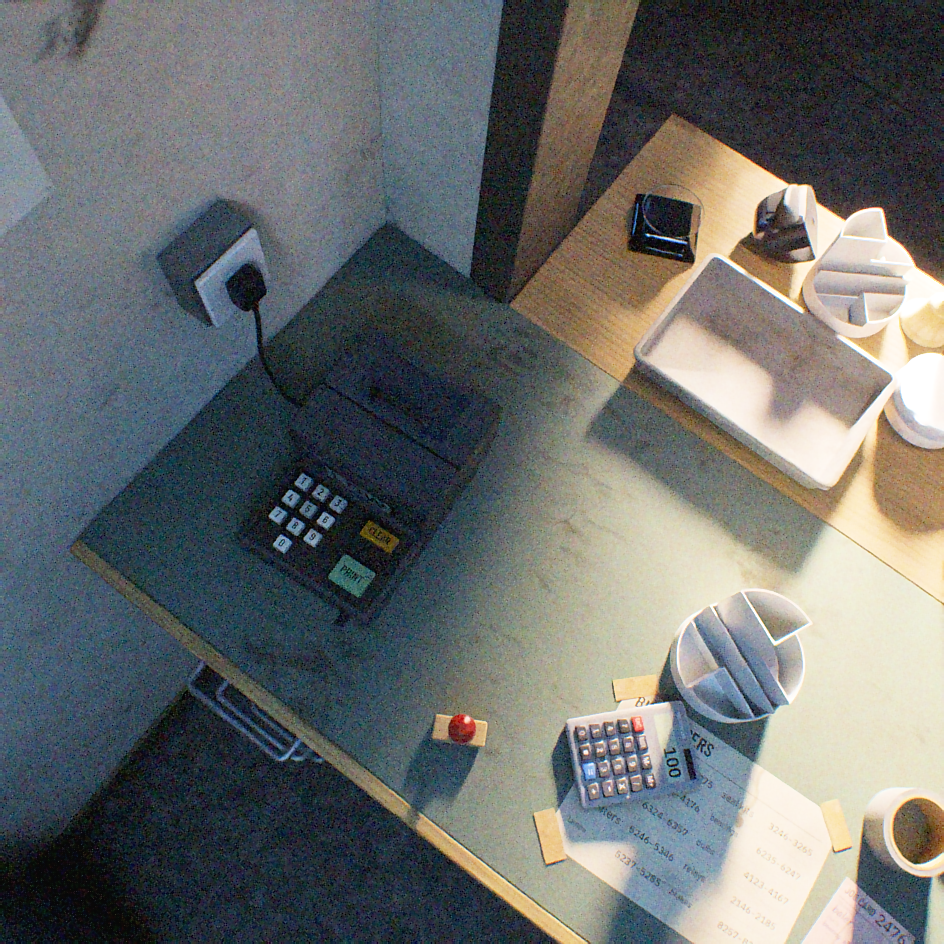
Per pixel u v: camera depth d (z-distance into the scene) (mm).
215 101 732
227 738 1806
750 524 1079
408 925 1715
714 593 1042
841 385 1162
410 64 890
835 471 1072
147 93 656
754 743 983
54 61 561
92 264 726
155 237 778
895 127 2633
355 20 833
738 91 2613
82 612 1126
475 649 988
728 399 1136
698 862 930
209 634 963
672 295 1190
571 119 899
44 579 985
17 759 1227
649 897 913
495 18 765
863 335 1191
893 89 2694
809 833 953
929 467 1135
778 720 995
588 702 980
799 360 1169
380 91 960
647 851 929
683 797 953
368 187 1082
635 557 1048
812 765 981
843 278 1174
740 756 976
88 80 597
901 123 2643
